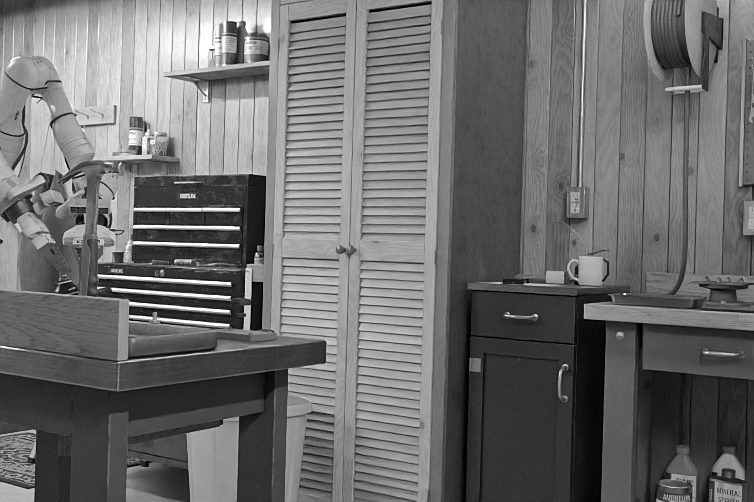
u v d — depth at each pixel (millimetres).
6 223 5331
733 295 2884
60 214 2227
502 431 3094
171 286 3846
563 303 2975
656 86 3279
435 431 3142
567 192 3401
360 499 3316
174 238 4026
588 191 3399
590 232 3404
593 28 3411
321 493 3409
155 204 4095
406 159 3227
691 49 2915
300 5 3492
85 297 1460
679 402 3146
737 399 3110
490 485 3115
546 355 3004
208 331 1633
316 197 3439
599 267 3155
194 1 4534
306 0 3481
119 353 1417
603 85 3385
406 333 3214
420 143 3206
